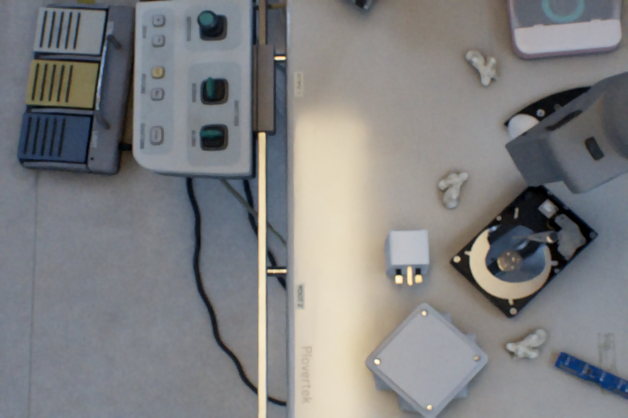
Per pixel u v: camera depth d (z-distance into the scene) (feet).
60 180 7.382
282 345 7.136
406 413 4.458
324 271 4.571
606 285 4.518
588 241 4.489
